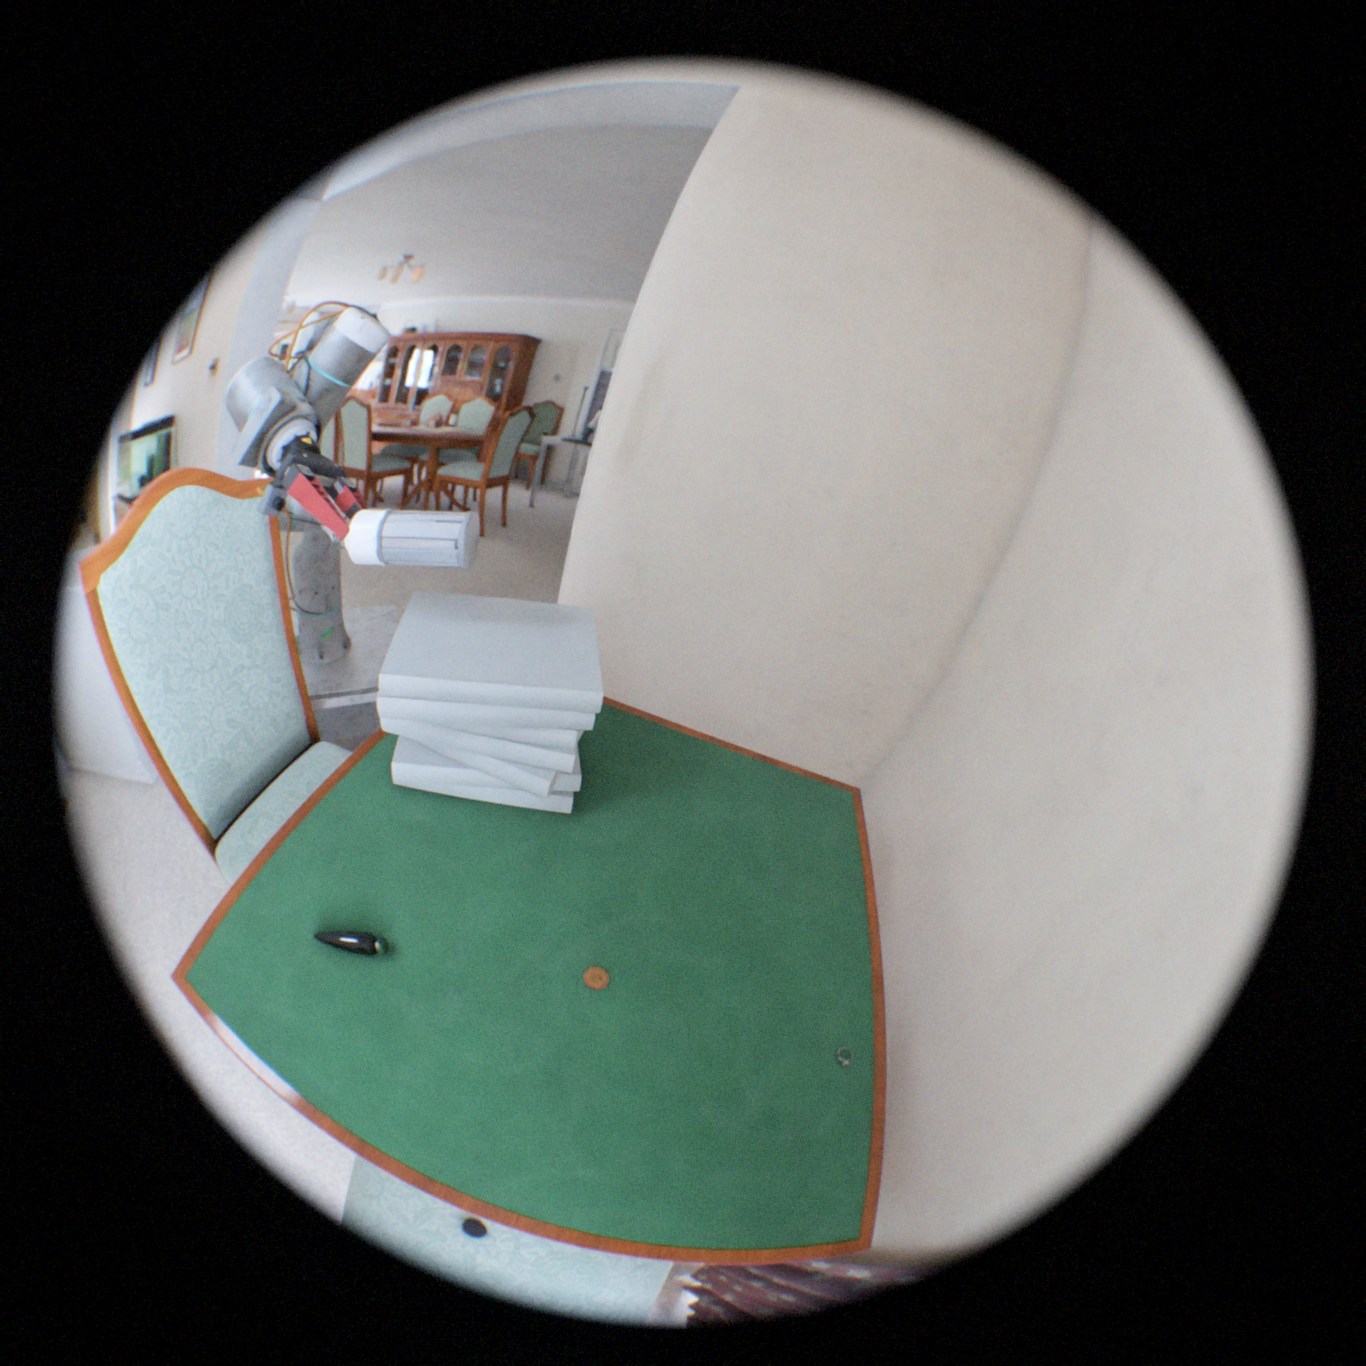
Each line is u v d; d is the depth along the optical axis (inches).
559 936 16.24
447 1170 6.62
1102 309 13.49
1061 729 19.92
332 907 12.94
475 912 15.75
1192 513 10.20
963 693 32.35
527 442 188.68
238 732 19.63
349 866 14.76
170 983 13.29
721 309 25.68
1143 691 13.89
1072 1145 5.08
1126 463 15.47
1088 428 19.16
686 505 34.33
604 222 67.50
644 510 35.09
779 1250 5.93
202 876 25.19
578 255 94.47
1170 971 6.63
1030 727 22.92
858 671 38.56
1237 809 6.28
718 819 24.50
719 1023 14.81
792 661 39.35
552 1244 7.39
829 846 25.03
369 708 40.95
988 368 23.13
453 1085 9.61
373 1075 8.47
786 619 37.56
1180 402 8.98
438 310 158.48
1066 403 21.62
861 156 14.17
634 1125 10.42
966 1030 16.67
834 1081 13.09
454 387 167.56
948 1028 18.09
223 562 16.53
